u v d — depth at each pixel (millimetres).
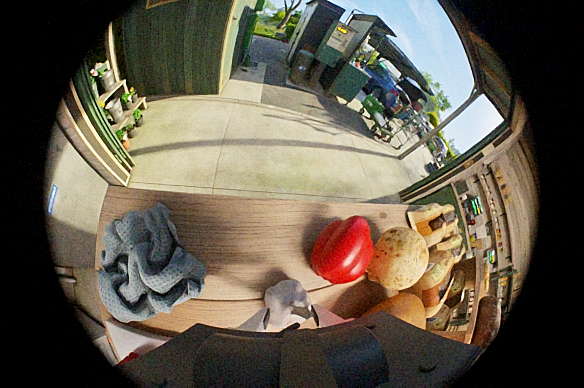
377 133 2664
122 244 86
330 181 1413
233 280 141
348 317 163
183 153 961
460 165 951
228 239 160
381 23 880
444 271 169
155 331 64
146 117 906
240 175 1083
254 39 3912
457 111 1120
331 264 137
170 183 832
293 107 1797
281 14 10947
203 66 1003
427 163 4380
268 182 1149
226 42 867
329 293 173
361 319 53
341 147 1765
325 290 174
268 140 1344
